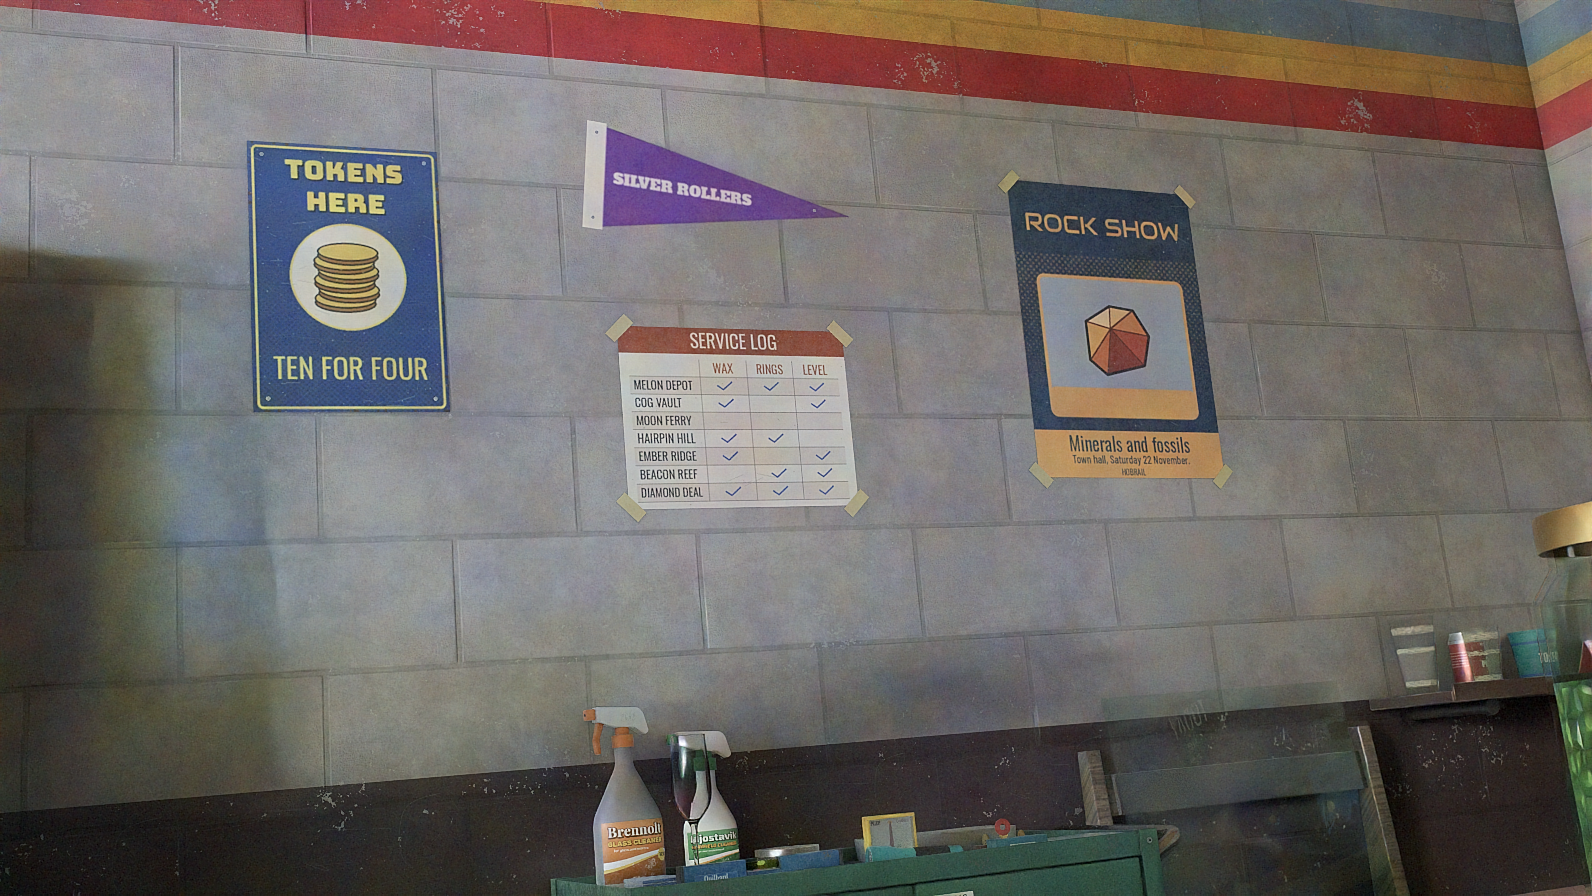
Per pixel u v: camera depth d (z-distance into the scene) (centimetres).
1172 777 276.4
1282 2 337.6
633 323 263.9
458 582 242.9
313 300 244.3
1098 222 305.2
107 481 227.3
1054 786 273.5
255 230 243.5
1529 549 328.0
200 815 221.8
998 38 306.6
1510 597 322.9
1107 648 284.0
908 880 205.0
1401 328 328.8
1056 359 294.2
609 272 264.4
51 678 218.7
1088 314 299.3
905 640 269.2
